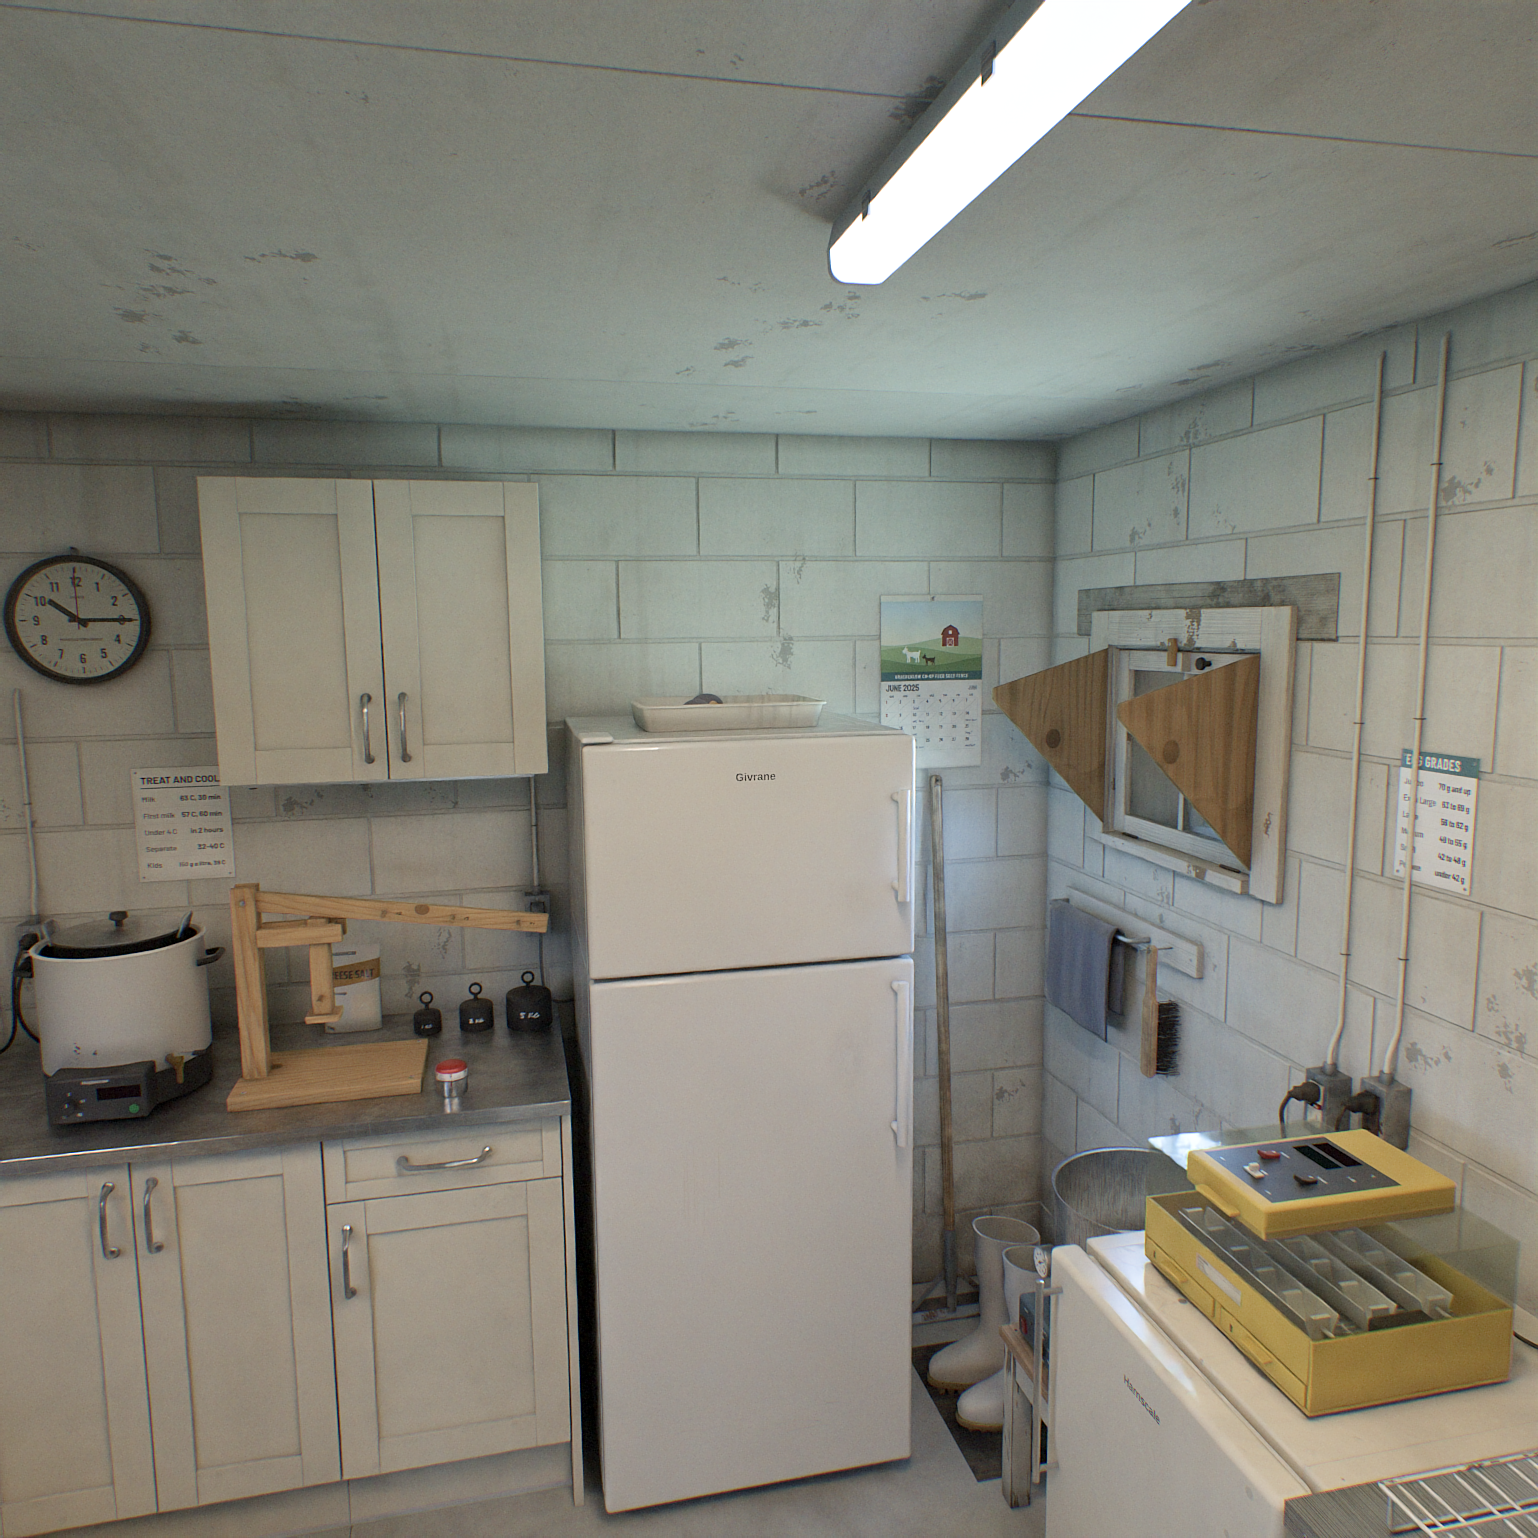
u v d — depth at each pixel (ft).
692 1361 7.555
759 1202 7.520
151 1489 7.138
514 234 4.400
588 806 6.932
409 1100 7.331
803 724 7.836
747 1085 7.396
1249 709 7.089
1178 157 3.741
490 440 8.610
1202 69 3.147
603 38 2.942
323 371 6.719
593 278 4.966
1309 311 5.642
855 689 9.529
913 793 7.407
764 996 7.345
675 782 7.032
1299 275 5.047
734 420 8.461
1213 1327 5.221
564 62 3.065
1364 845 6.352
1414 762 5.936
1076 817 9.561
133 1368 7.019
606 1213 7.287
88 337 5.901
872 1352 7.856
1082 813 9.458
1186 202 4.145
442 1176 7.307
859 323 5.757
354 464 8.419
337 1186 7.161
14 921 8.296
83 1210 6.860
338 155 3.654
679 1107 7.308
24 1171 6.610
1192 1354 5.066
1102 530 8.963
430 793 8.841
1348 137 3.606
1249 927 7.375
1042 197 4.076
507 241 4.479
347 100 3.275
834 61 3.074
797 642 9.354
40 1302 6.872
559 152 3.644
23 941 8.040
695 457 8.975
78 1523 7.064
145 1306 6.988
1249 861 7.230
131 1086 6.997
